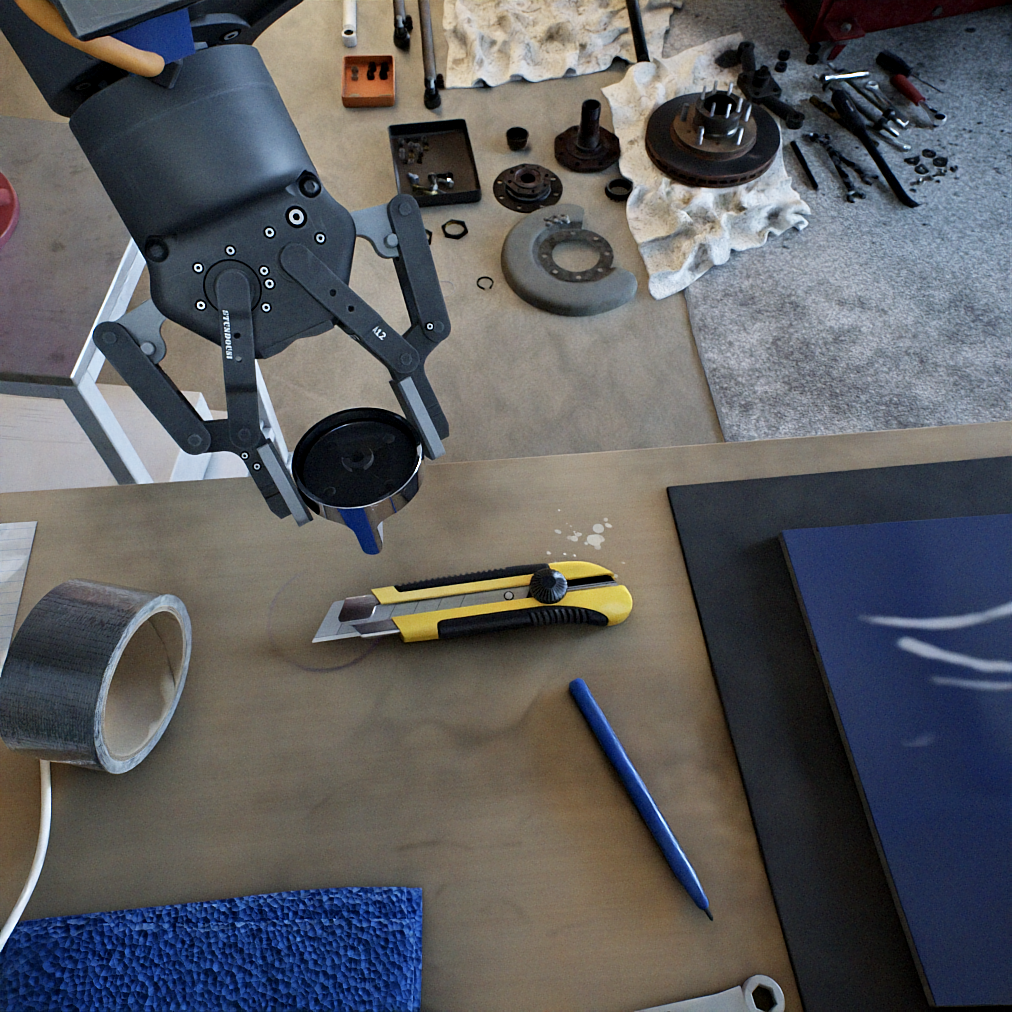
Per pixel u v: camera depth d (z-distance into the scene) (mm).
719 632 551
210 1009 442
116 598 472
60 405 1384
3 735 456
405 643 551
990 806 491
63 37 265
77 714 443
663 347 1878
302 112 2281
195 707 530
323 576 576
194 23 316
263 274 358
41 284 948
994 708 519
